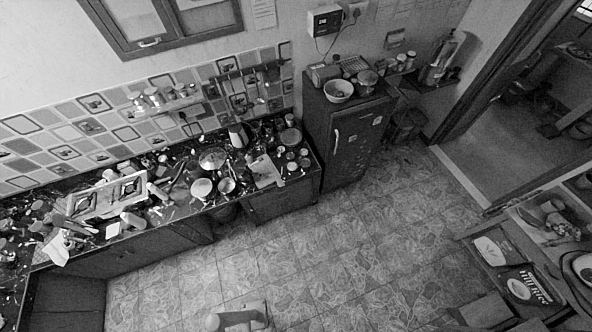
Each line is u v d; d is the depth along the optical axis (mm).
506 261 1789
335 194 2575
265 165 1913
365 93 1522
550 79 3011
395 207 2453
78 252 1603
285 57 1653
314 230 2369
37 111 1339
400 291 2027
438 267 2113
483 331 1386
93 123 1529
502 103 3185
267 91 1843
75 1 1029
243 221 2464
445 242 2229
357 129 1680
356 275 2119
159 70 1415
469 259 2133
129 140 1744
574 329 1602
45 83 1244
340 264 2178
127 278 2213
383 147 2887
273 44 1540
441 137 2922
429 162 2731
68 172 1776
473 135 2911
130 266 2132
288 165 1858
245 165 1655
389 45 1834
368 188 2592
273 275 2159
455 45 1752
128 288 2164
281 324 1946
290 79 1826
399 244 2245
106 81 1354
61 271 1738
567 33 2710
